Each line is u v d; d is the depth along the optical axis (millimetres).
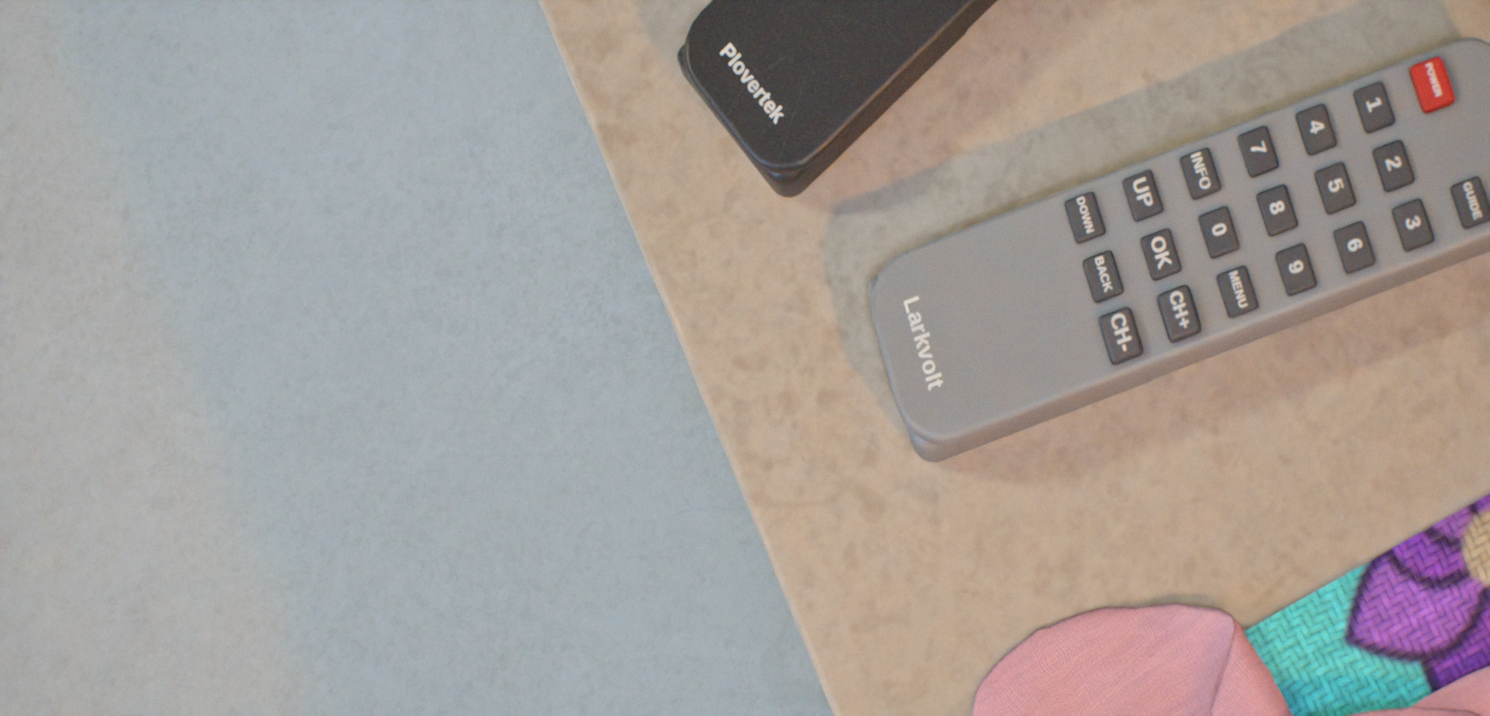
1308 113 859
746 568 1408
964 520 866
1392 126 857
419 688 1414
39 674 1436
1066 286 858
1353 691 842
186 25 1497
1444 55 859
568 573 1417
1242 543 856
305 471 1442
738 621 1404
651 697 1401
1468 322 862
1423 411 858
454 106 1472
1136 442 865
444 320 1450
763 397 880
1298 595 851
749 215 892
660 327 1437
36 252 1480
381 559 1429
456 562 1424
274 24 1491
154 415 1456
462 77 1475
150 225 1477
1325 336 866
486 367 1443
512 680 1410
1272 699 837
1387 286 860
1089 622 854
